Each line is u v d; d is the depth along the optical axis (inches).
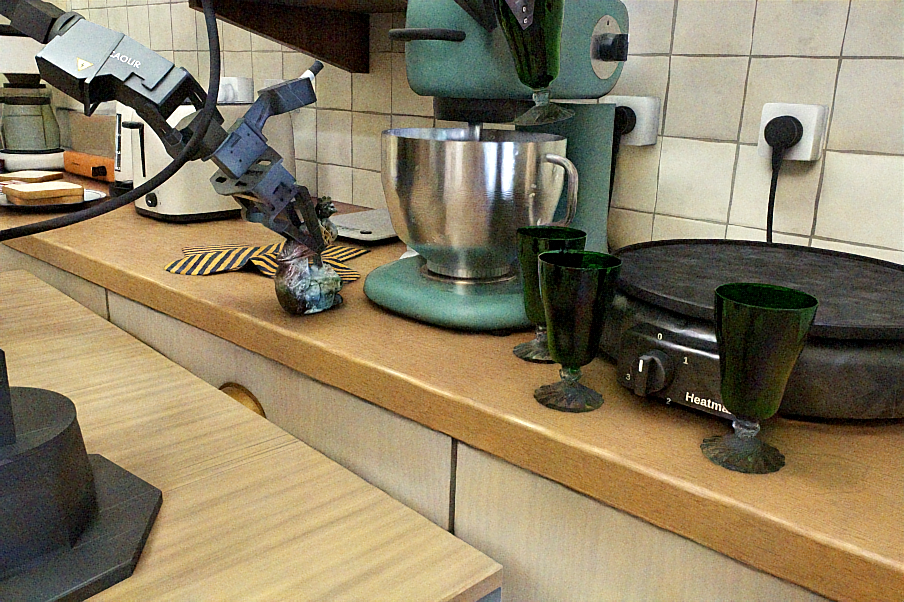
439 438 26.86
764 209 39.40
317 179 62.66
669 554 21.50
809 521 18.33
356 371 27.98
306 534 20.22
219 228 49.53
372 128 57.33
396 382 26.63
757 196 39.51
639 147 43.36
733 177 40.15
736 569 20.22
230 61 67.60
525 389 25.56
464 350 29.00
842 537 17.71
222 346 35.41
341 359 28.43
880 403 22.66
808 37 36.54
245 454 24.31
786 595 19.42
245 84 65.38
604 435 22.43
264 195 28.09
